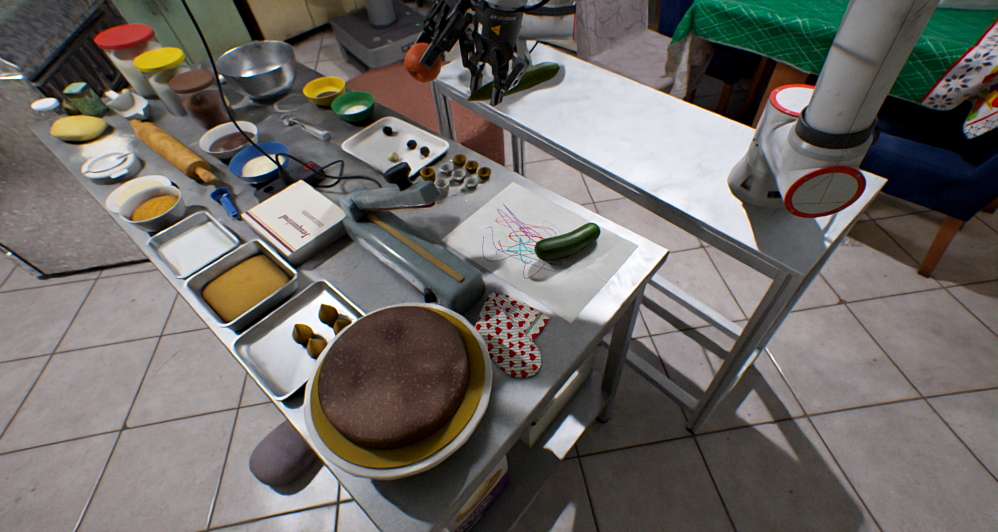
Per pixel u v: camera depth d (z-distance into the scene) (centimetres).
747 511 138.2
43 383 181.1
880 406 156.2
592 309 85.6
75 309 203.7
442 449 62.8
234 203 111.5
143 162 124.4
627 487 144.0
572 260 93.6
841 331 174.8
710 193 104.9
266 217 101.3
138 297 206.0
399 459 61.9
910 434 150.3
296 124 132.7
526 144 263.2
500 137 231.3
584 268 92.0
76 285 212.7
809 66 176.8
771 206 100.4
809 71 177.7
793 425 153.5
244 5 324.4
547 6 126.8
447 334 70.1
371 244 91.8
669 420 156.6
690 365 169.2
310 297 91.0
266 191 109.7
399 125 127.8
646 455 149.7
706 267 198.1
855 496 139.7
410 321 71.5
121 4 274.7
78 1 187.0
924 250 197.3
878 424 152.6
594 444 152.9
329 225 98.5
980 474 142.7
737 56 226.8
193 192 115.1
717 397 131.0
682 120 124.0
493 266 93.8
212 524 144.8
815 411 156.1
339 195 111.2
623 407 160.4
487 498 112.8
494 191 108.8
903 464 144.8
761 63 241.4
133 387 177.2
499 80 79.5
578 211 102.8
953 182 162.3
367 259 97.1
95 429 167.5
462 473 68.2
